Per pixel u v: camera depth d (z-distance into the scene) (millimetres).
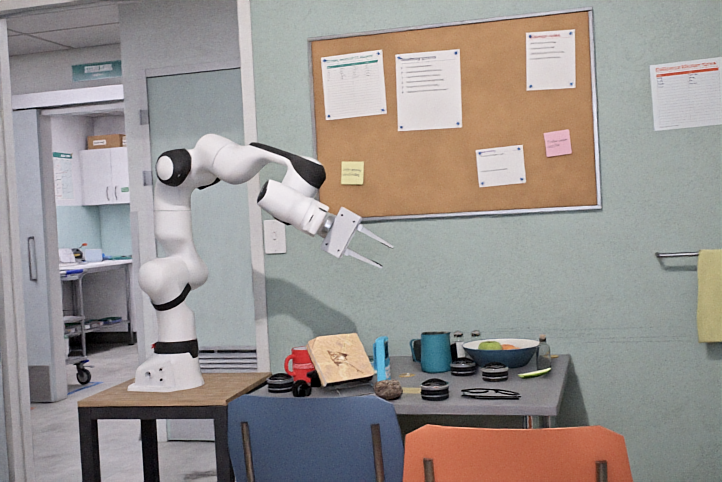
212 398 2448
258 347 3083
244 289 4828
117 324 8976
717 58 2655
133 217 4993
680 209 2700
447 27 2859
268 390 2410
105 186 9649
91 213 9891
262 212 3069
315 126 2991
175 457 4635
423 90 2886
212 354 4909
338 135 2972
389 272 2955
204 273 2710
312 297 3032
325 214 2214
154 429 2898
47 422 5659
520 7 2806
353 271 2989
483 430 1550
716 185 2670
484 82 2834
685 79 2680
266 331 3073
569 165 2772
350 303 2996
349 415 1894
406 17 2907
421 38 2884
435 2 2879
